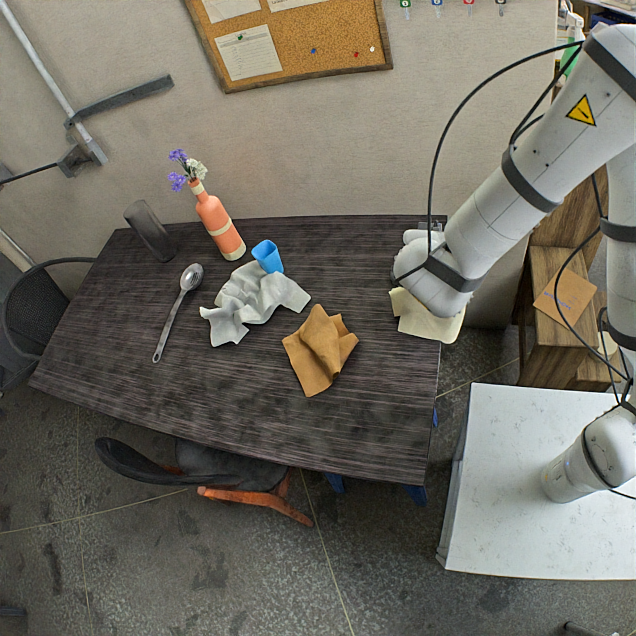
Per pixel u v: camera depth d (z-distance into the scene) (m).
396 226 1.115
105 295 1.287
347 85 0.877
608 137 0.234
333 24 0.735
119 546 1.439
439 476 1.346
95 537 1.482
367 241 1.108
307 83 0.894
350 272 1.058
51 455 1.805
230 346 1.017
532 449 0.669
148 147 1.176
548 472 0.592
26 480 1.744
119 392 1.022
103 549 1.441
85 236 1.737
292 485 1.463
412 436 0.771
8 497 1.701
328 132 1.012
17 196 1.555
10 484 1.750
